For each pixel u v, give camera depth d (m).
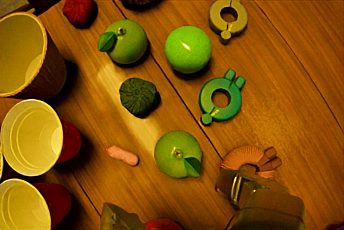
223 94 0.387
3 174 0.273
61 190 0.343
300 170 0.377
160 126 0.380
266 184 0.186
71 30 0.394
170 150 0.319
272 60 0.394
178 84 0.387
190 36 0.322
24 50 0.354
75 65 0.388
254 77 0.390
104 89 0.384
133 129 0.379
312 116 0.386
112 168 0.372
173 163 0.318
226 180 0.231
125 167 0.373
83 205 0.366
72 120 0.379
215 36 0.396
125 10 0.398
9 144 0.277
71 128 0.330
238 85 0.370
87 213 0.365
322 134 0.383
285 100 0.387
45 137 0.359
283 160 0.378
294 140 0.381
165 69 0.389
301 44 0.398
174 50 0.325
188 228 0.365
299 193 0.373
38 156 0.325
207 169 0.375
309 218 0.369
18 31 0.314
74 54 0.389
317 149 0.380
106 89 0.384
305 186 0.374
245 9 0.383
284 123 0.384
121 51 0.339
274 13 0.403
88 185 0.369
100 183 0.370
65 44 0.391
